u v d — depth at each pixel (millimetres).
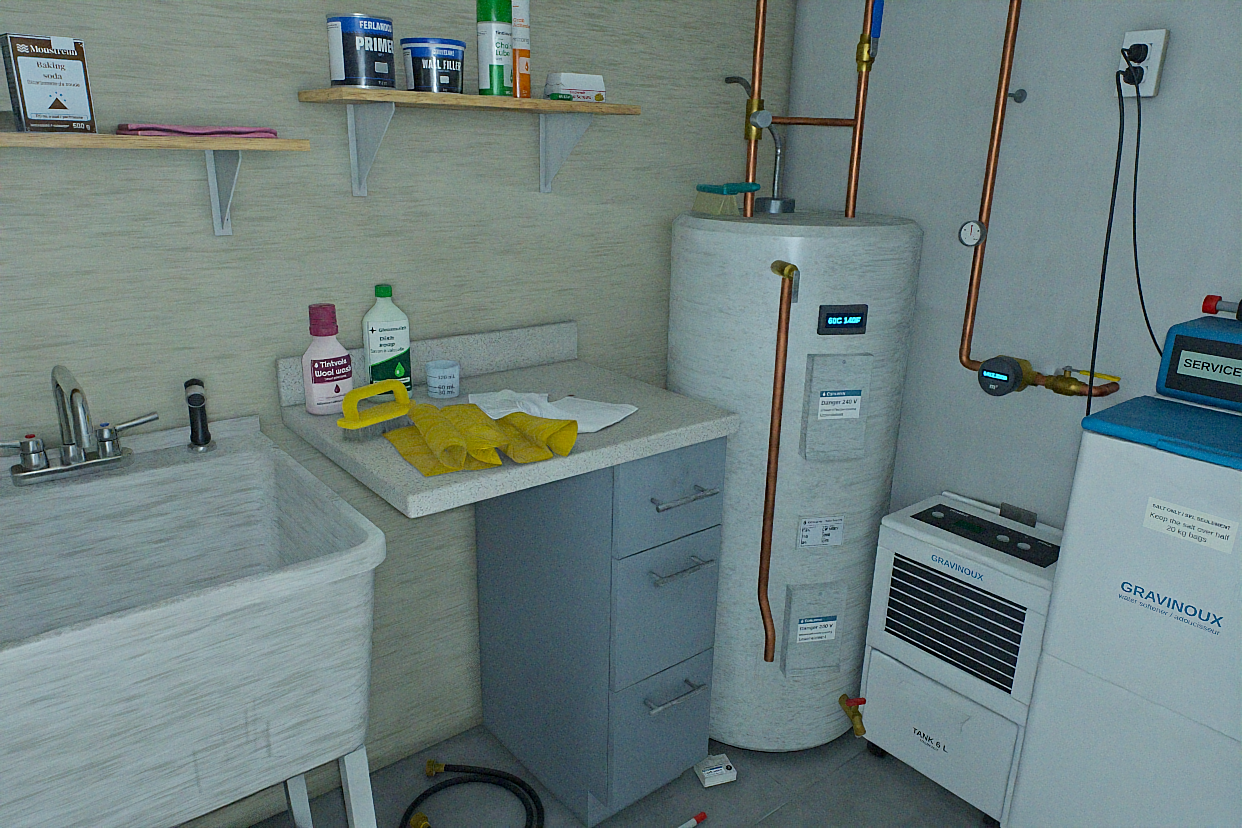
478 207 1786
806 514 1844
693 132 2102
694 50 2041
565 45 1820
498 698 2046
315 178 1564
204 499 1463
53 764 987
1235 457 1215
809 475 1816
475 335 1835
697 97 2082
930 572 1826
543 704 1876
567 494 1651
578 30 1830
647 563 1613
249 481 1504
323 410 1565
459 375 1834
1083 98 1724
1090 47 1698
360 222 1637
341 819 1833
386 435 1464
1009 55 1741
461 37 1671
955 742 1838
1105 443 1363
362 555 1146
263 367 1590
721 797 1921
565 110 1630
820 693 2000
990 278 1939
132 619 980
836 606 1900
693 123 2095
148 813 1081
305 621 1135
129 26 1331
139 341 1449
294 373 1609
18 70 1167
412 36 1611
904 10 1987
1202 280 1619
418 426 1419
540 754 1929
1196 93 1574
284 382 1601
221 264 1500
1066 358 1840
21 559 1311
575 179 1920
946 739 1854
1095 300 1774
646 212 2071
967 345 1923
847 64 2128
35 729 961
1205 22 1545
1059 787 1528
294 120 1517
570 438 1380
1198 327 1463
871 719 2008
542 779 1943
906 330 1842
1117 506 1366
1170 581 1324
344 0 1520
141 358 1458
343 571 1134
